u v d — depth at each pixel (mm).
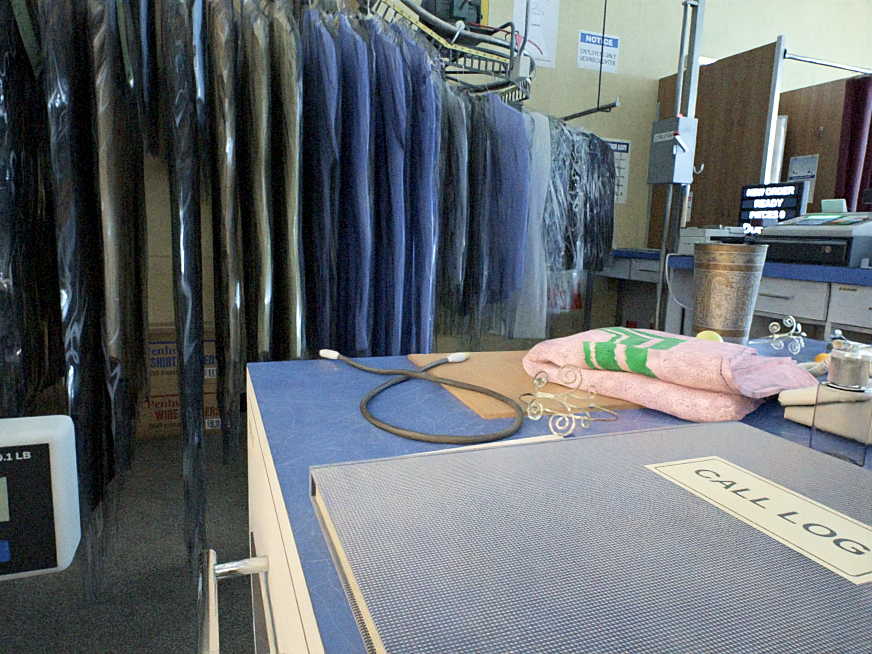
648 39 3689
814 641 177
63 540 559
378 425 399
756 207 2863
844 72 4328
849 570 215
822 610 192
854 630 182
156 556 1754
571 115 3263
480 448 326
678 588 201
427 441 377
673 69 3790
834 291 2140
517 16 3354
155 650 1369
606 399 478
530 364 525
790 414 439
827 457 330
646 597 195
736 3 3886
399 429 386
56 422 566
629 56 3659
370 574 203
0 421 562
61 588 1587
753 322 2553
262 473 420
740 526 246
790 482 294
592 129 3647
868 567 218
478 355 632
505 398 454
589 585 201
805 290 2244
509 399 449
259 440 444
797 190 2661
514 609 187
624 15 3602
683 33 2773
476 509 253
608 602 192
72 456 583
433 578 202
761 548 229
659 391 451
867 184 3270
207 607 333
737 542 233
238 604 1546
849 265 2108
